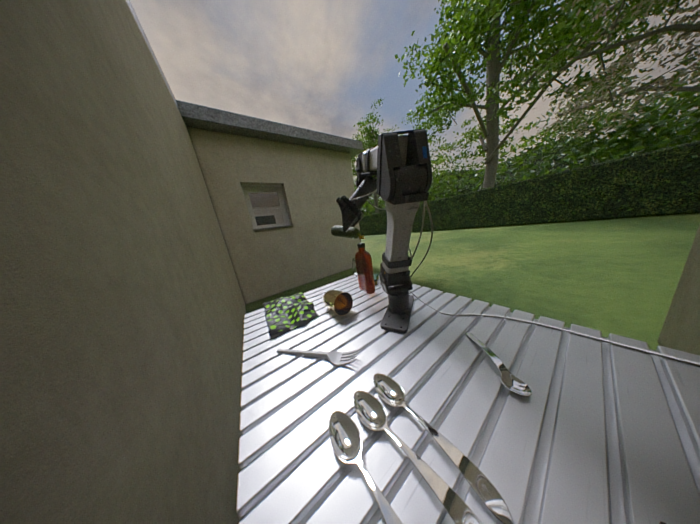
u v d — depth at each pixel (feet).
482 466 0.559
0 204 0.608
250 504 0.567
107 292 0.933
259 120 7.732
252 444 0.721
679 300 2.904
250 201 9.139
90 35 1.577
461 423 0.680
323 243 11.222
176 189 2.819
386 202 1.170
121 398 0.831
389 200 1.100
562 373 0.842
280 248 9.588
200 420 1.457
